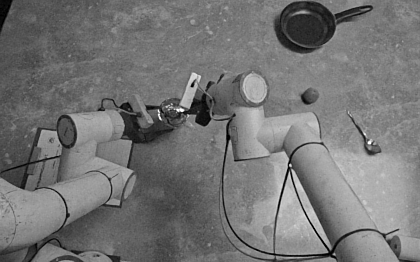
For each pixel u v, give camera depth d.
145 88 1.272
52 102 1.245
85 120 0.857
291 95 1.277
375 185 1.178
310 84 1.294
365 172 1.192
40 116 1.227
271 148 0.782
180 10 1.384
